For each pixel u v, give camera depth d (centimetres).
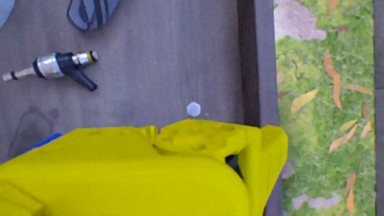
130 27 19.4
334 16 97.6
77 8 18.3
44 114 20.0
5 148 20.2
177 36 19.5
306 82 99.9
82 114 20.0
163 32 19.5
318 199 104.4
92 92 19.8
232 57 19.7
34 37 19.4
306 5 97.1
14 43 19.4
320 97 100.0
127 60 19.6
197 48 19.6
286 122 101.2
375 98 99.6
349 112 101.0
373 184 104.1
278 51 98.6
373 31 97.9
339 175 103.6
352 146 102.5
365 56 99.2
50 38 19.4
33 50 19.5
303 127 101.6
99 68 19.7
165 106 20.0
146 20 19.4
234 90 19.9
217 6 19.3
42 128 20.1
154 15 19.3
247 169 6.2
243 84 19.1
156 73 19.8
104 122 20.1
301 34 98.1
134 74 19.7
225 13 19.4
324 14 97.5
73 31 19.4
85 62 18.7
